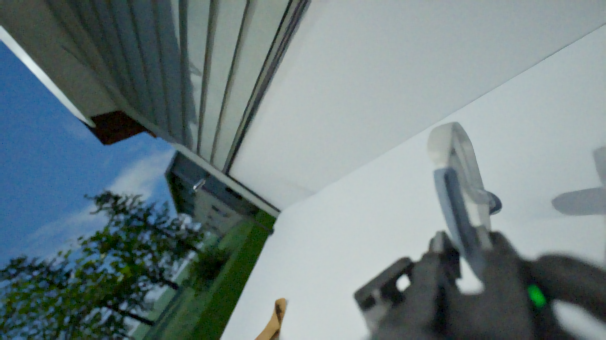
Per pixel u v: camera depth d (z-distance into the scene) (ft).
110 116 3.862
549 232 0.588
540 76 0.981
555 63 0.950
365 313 0.283
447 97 1.388
